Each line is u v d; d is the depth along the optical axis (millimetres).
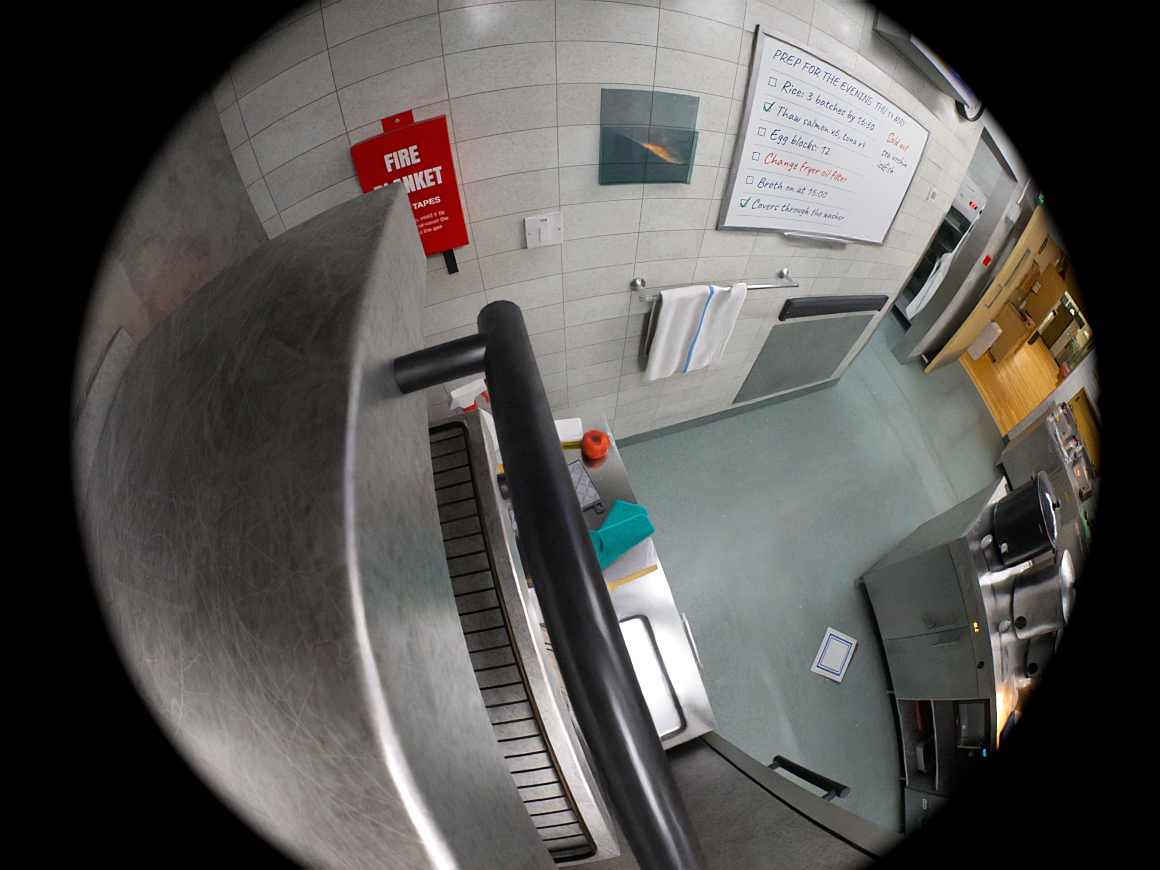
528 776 246
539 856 67
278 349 106
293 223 473
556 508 110
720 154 637
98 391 81
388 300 145
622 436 1770
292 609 62
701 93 485
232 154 258
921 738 779
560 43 355
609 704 80
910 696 884
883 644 1167
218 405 94
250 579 64
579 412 1022
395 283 159
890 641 1119
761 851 162
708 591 1510
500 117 474
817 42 307
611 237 811
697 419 1853
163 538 63
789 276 1080
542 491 112
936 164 577
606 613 97
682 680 677
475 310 887
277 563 68
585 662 87
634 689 85
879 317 1493
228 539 69
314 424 89
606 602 100
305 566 69
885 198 763
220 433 87
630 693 84
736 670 1311
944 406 2088
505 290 864
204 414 91
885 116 459
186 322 132
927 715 839
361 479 89
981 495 937
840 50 307
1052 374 2952
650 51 389
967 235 1214
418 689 74
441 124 420
